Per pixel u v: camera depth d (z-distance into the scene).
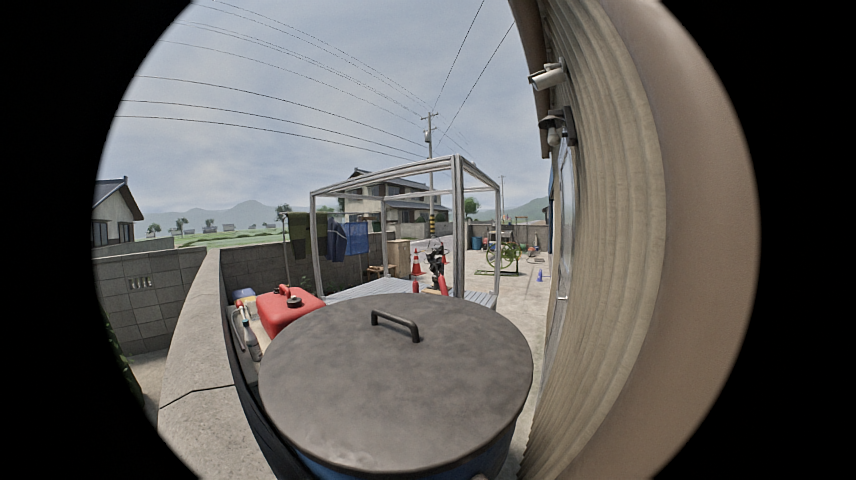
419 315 0.468
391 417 0.180
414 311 0.492
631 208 0.230
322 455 0.116
